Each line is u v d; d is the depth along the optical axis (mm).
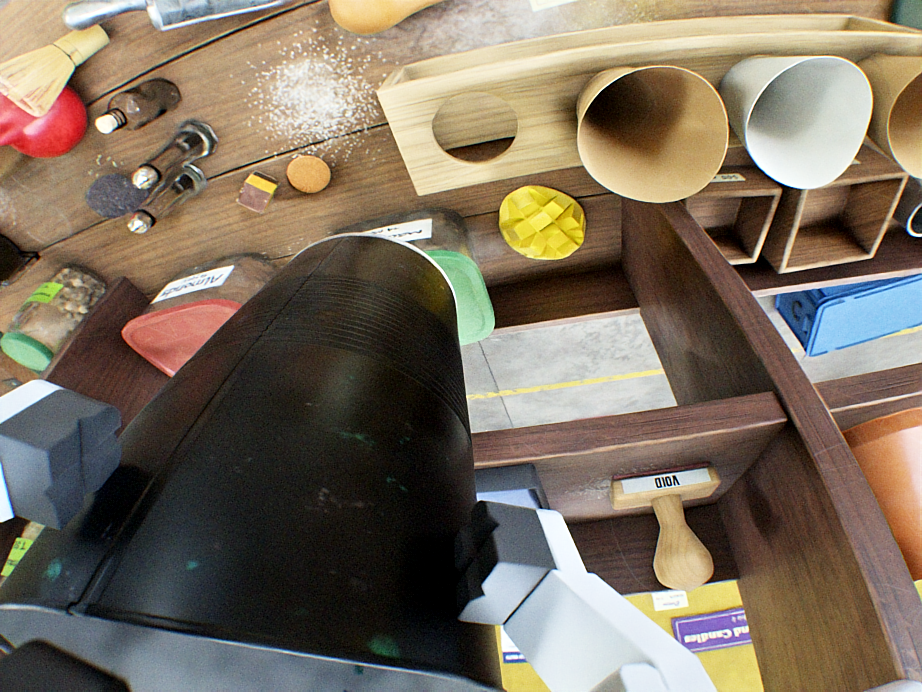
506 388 2298
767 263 486
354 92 352
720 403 208
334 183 432
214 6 266
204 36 292
